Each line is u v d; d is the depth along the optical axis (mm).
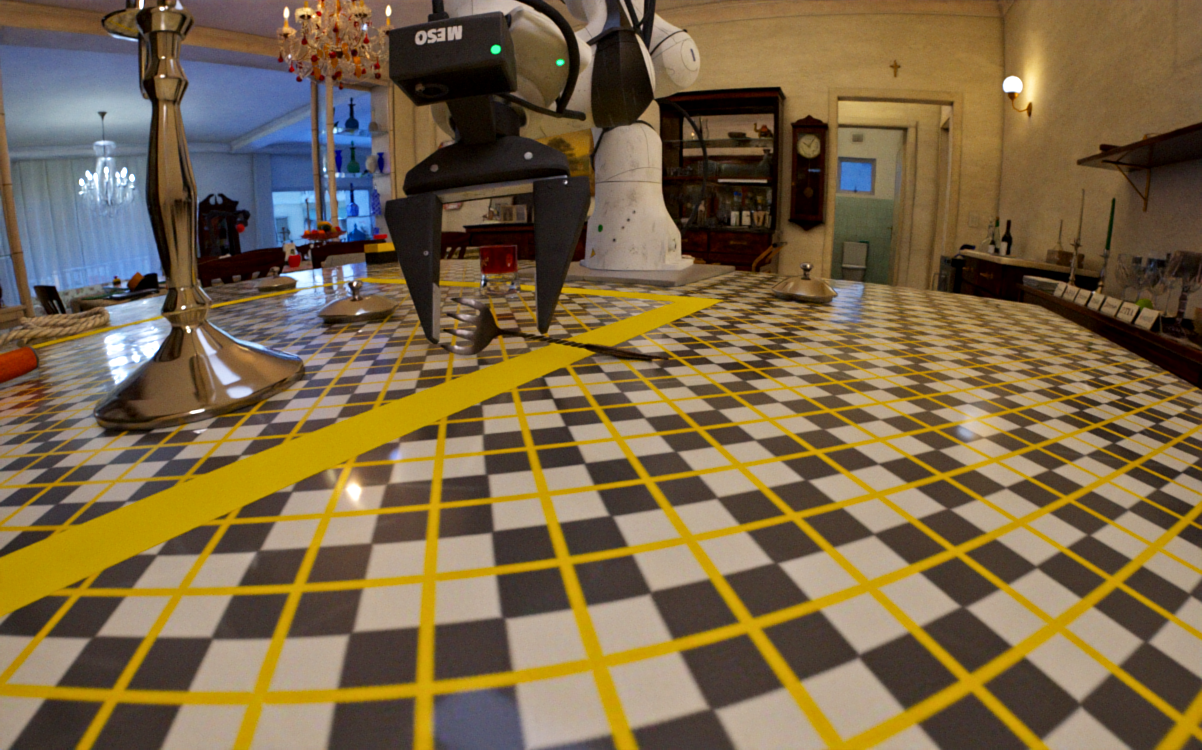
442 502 150
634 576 118
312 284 821
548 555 127
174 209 212
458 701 81
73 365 318
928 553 118
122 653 77
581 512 147
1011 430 193
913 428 200
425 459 178
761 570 119
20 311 2354
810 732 73
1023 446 177
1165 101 1071
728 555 125
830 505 146
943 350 338
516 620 103
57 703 60
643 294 577
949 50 2993
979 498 142
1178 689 60
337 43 2508
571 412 224
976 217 3295
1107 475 146
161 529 122
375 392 250
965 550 118
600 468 173
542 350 329
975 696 74
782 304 523
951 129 3228
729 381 266
